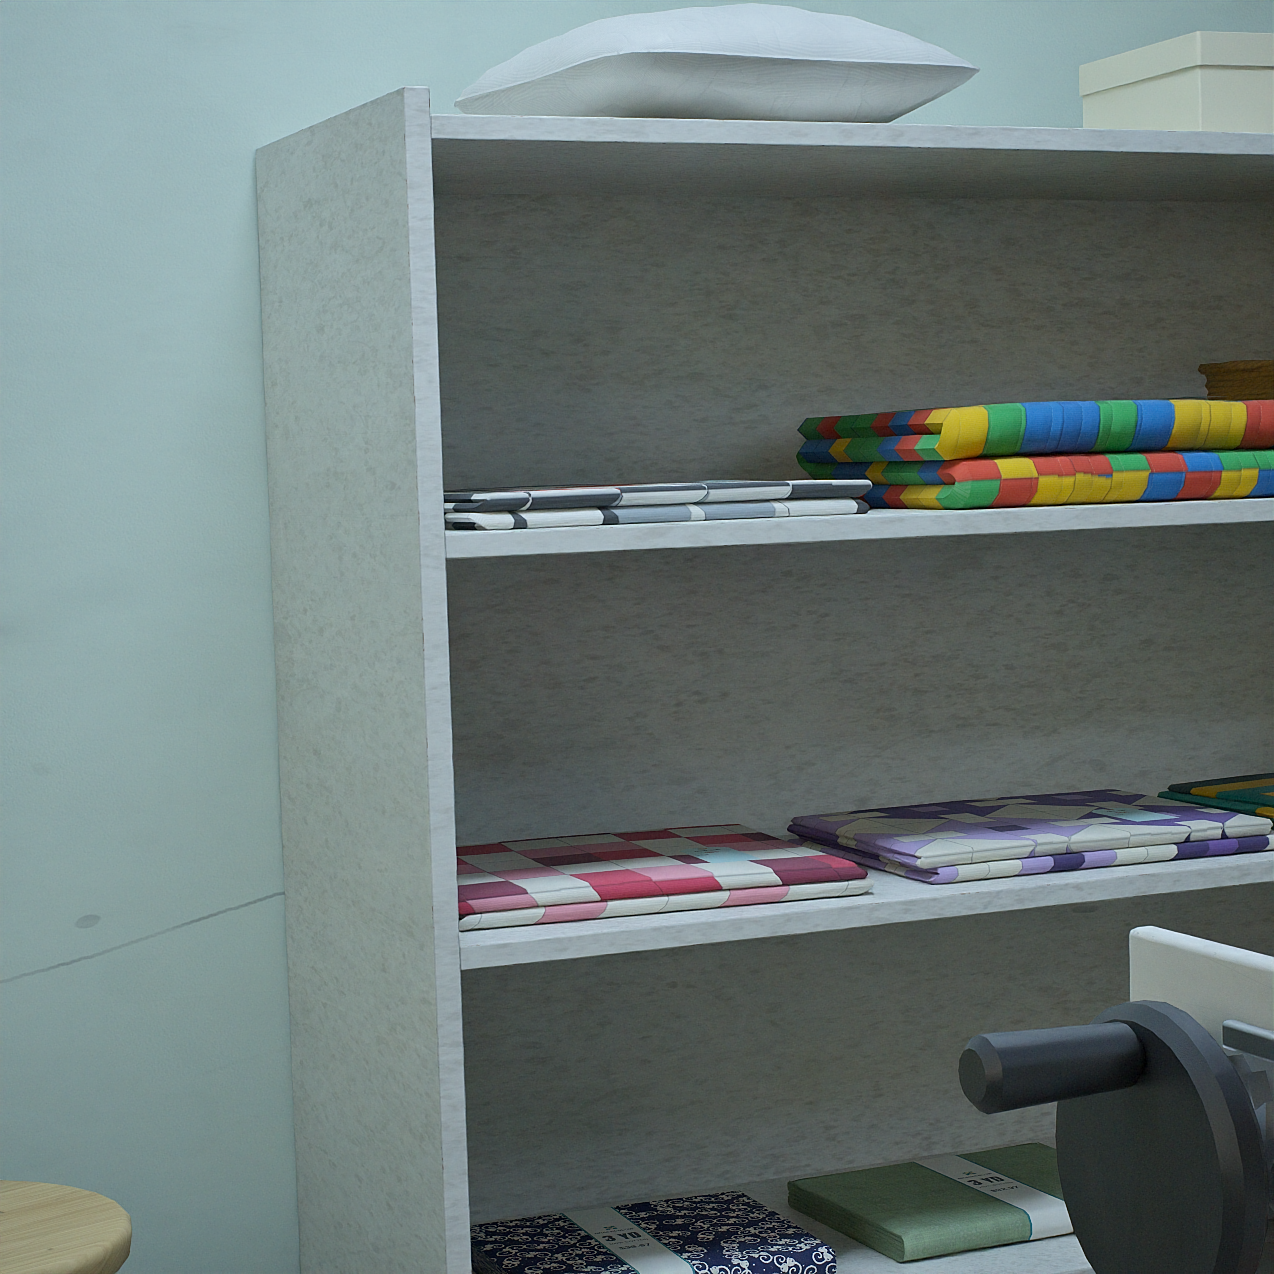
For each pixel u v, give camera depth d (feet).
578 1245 7.860
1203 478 7.897
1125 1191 3.024
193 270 8.004
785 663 8.790
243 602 8.115
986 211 8.998
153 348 7.970
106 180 7.890
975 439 7.650
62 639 7.908
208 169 8.006
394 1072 7.300
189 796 8.080
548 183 8.043
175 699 8.049
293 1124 8.258
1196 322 9.345
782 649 8.784
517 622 8.420
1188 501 7.894
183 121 7.970
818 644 8.834
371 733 7.317
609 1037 8.613
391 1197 7.388
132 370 7.949
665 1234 7.952
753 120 7.440
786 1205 8.539
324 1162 7.964
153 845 8.045
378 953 7.370
